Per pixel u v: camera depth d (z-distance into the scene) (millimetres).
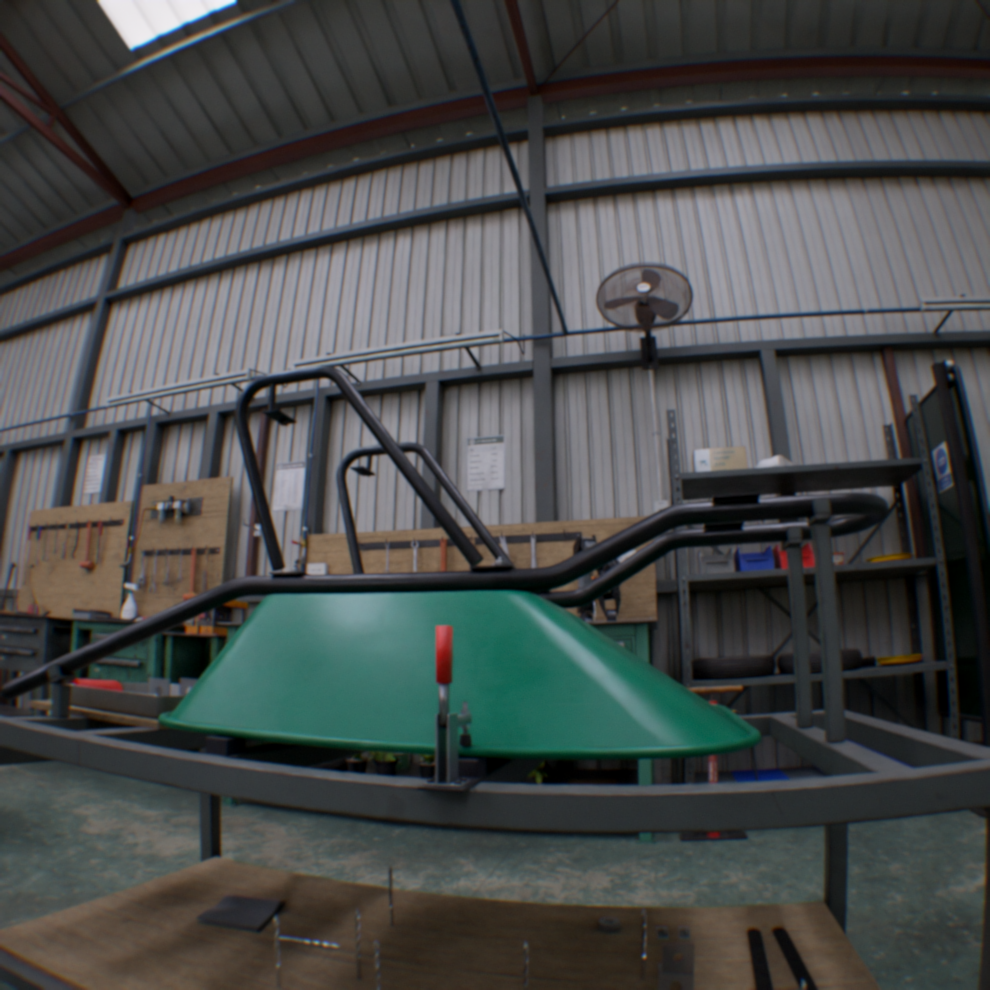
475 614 797
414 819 593
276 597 885
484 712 700
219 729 731
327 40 3779
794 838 2019
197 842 1953
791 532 997
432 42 3820
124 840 1845
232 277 4348
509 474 3446
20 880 1316
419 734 695
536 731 671
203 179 4616
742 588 2963
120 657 3323
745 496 850
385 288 3958
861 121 3505
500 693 713
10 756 868
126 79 3885
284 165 4765
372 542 3395
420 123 4243
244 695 775
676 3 3471
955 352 3030
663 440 3296
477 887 1722
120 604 3714
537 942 979
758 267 3413
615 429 3371
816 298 3308
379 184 4225
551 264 3718
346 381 947
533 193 3767
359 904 1136
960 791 482
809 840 1972
